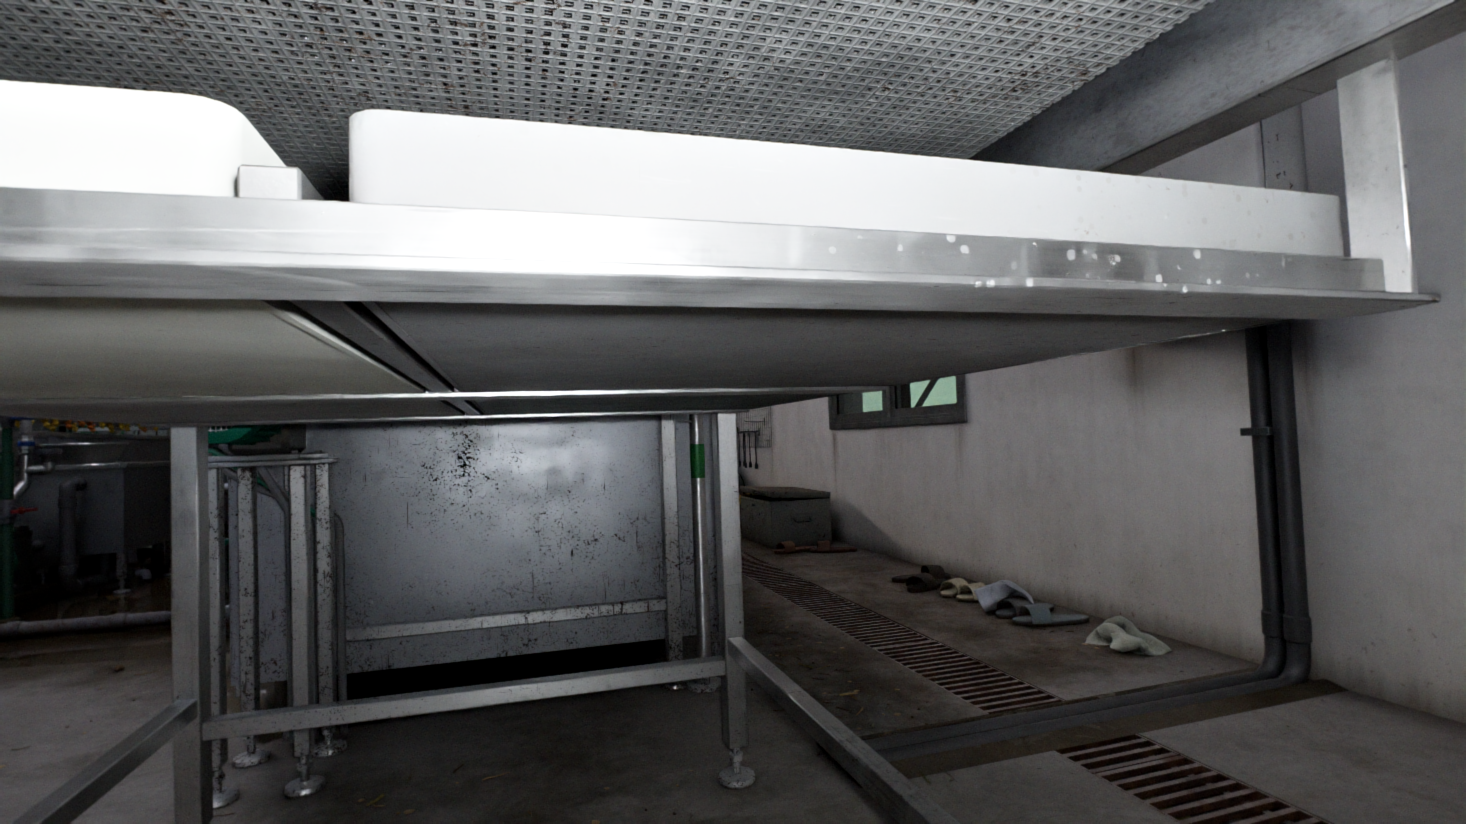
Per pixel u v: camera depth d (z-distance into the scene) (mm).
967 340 405
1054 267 265
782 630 2377
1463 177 1423
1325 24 317
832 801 1248
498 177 227
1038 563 2663
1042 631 2246
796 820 1190
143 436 4665
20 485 3096
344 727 1591
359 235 199
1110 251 273
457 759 1470
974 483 3032
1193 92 382
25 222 177
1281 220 323
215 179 207
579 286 211
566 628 1899
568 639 1899
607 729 1602
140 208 185
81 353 331
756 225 233
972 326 351
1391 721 1468
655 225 223
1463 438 1435
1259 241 319
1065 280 242
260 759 1473
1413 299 292
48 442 3712
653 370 511
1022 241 262
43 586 3196
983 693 1743
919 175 271
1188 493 2051
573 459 1927
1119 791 1240
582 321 297
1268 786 1231
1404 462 1536
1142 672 1834
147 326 271
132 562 4177
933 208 272
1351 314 323
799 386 726
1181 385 2066
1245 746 1388
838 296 241
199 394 567
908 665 1975
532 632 1874
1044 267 264
